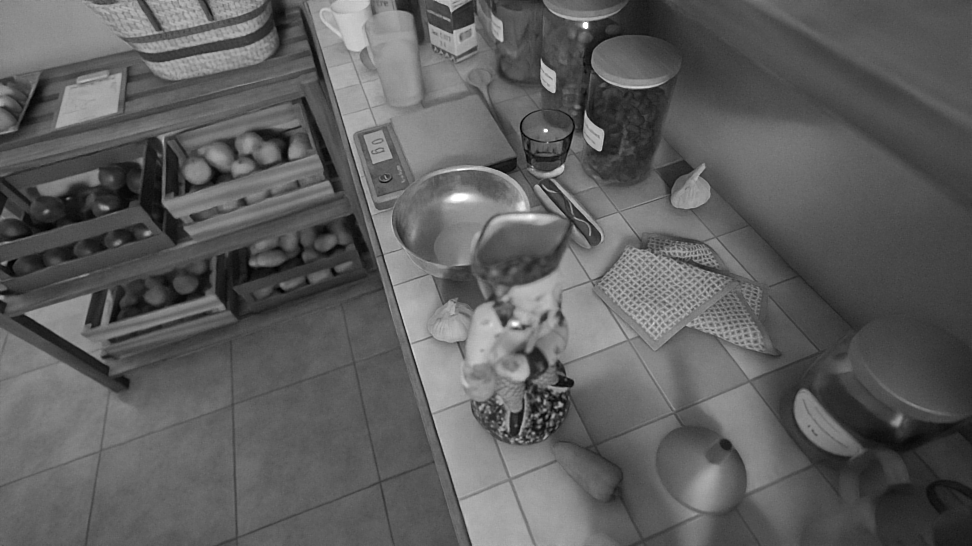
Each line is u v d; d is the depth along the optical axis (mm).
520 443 505
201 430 1491
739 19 261
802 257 624
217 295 1498
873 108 209
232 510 1339
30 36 1158
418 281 680
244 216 1310
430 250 704
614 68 632
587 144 749
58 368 1673
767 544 454
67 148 987
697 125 737
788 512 469
